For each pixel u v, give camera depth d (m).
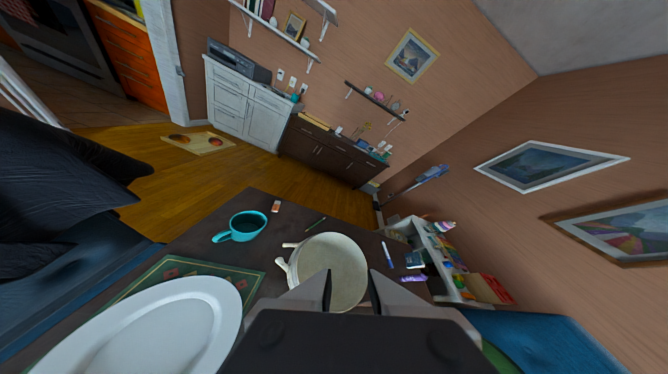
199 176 1.200
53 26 1.071
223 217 0.395
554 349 0.425
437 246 0.892
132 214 0.807
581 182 0.759
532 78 1.350
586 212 0.681
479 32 1.188
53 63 1.272
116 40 1.113
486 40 1.215
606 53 0.924
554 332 0.444
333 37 1.317
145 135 1.260
